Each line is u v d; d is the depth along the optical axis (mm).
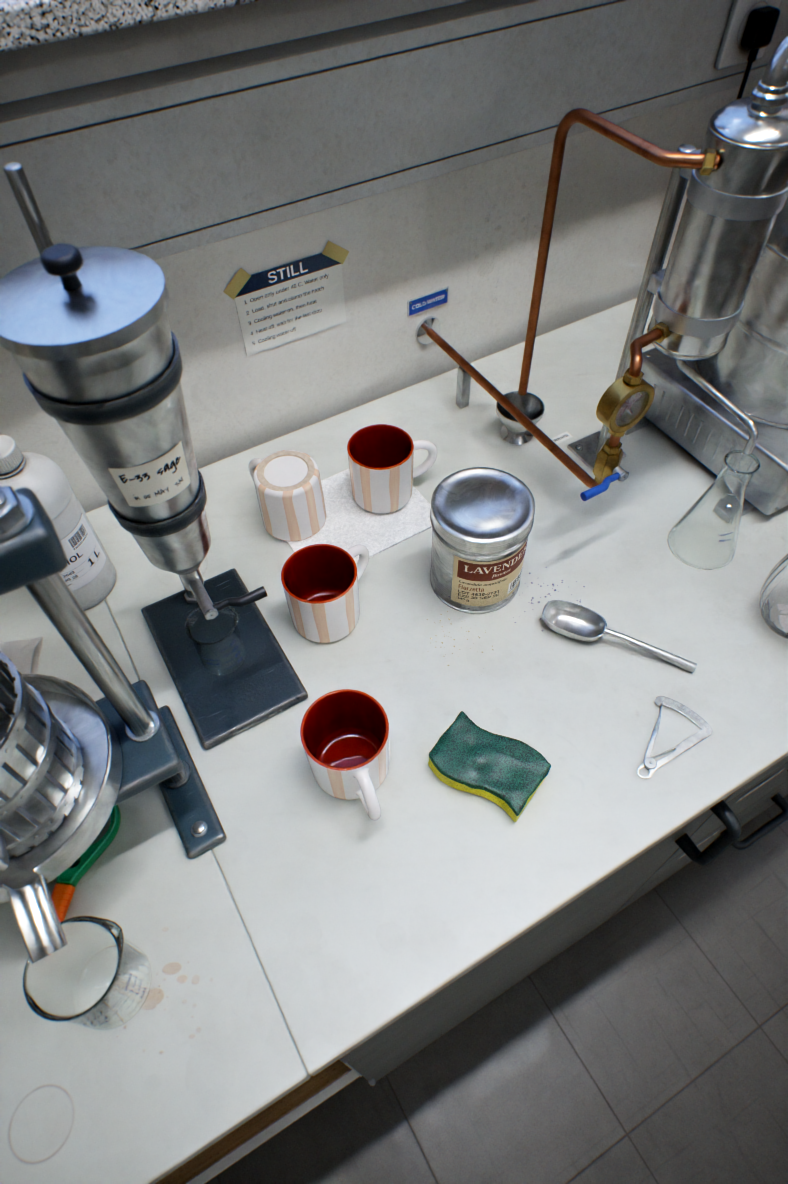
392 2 747
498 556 778
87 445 509
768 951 1450
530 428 943
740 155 612
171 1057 601
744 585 878
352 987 629
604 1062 1345
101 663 542
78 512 798
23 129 627
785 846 1572
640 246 1194
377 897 673
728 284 699
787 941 1460
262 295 904
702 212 662
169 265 820
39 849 576
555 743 761
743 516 944
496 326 1154
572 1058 1350
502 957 836
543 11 789
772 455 880
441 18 750
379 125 784
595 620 841
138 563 919
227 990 630
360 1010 619
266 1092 586
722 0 894
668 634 838
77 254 440
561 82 860
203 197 744
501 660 822
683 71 938
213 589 876
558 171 752
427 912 664
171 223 745
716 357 923
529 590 880
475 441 1041
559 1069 1341
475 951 644
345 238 909
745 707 781
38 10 522
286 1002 624
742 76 994
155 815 724
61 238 703
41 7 522
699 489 975
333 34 728
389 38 728
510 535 756
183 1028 614
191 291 855
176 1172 1157
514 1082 1330
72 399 468
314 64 709
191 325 885
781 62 581
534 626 849
